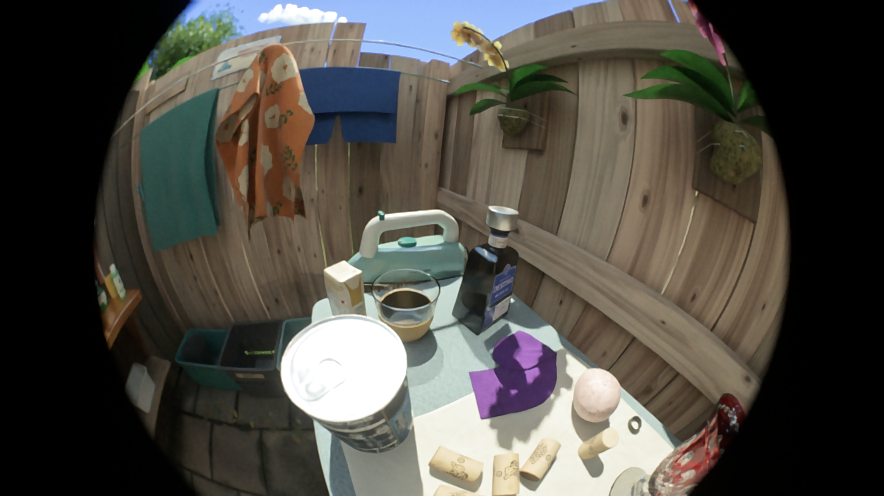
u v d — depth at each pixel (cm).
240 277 67.2
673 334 15.4
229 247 60.0
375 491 7.6
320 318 26.8
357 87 53.7
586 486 5.8
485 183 65.3
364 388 9.3
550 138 39.8
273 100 31.0
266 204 37.9
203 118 25.7
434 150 81.1
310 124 38.7
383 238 97.4
